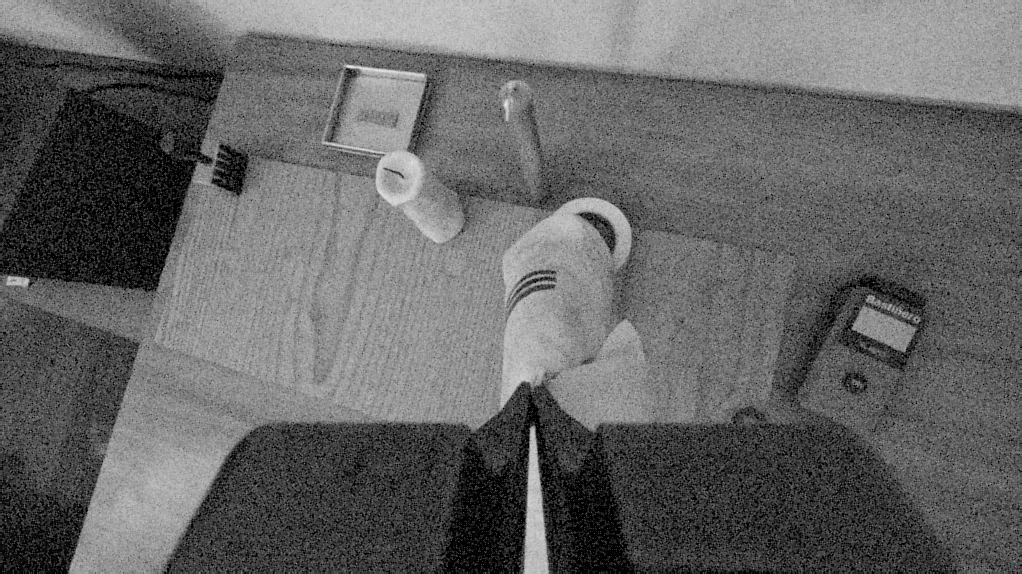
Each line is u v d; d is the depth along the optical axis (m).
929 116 0.363
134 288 0.590
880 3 0.296
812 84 0.388
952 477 0.329
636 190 0.407
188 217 0.516
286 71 0.513
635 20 0.366
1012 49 0.306
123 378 1.563
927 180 0.357
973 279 0.342
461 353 0.420
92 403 1.579
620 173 0.412
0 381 1.688
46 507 1.564
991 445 0.326
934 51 0.323
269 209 0.489
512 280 0.298
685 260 0.387
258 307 0.476
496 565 0.052
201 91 0.667
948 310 0.343
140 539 0.474
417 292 0.438
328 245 0.467
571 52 0.428
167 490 0.475
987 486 0.324
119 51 0.707
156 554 0.468
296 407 0.454
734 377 0.366
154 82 0.691
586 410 0.150
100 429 1.556
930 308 0.346
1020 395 0.326
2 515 1.602
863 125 0.373
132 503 0.482
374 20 0.456
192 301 0.496
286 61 0.515
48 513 1.559
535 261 0.295
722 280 0.378
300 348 0.458
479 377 0.413
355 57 0.494
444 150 0.455
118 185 0.521
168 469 0.478
